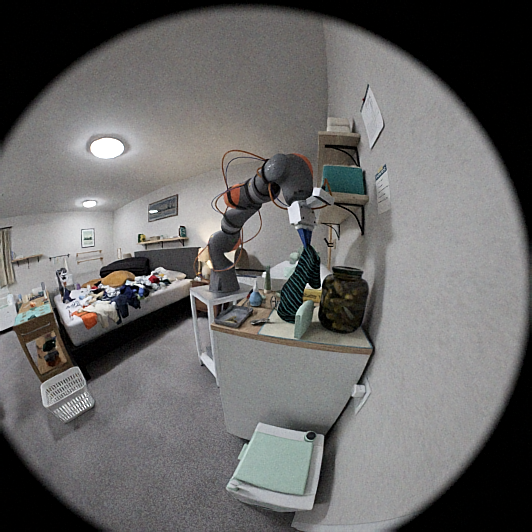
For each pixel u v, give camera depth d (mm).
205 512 260
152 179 2196
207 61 335
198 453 621
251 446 354
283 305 517
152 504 228
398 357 233
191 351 1680
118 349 1515
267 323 524
